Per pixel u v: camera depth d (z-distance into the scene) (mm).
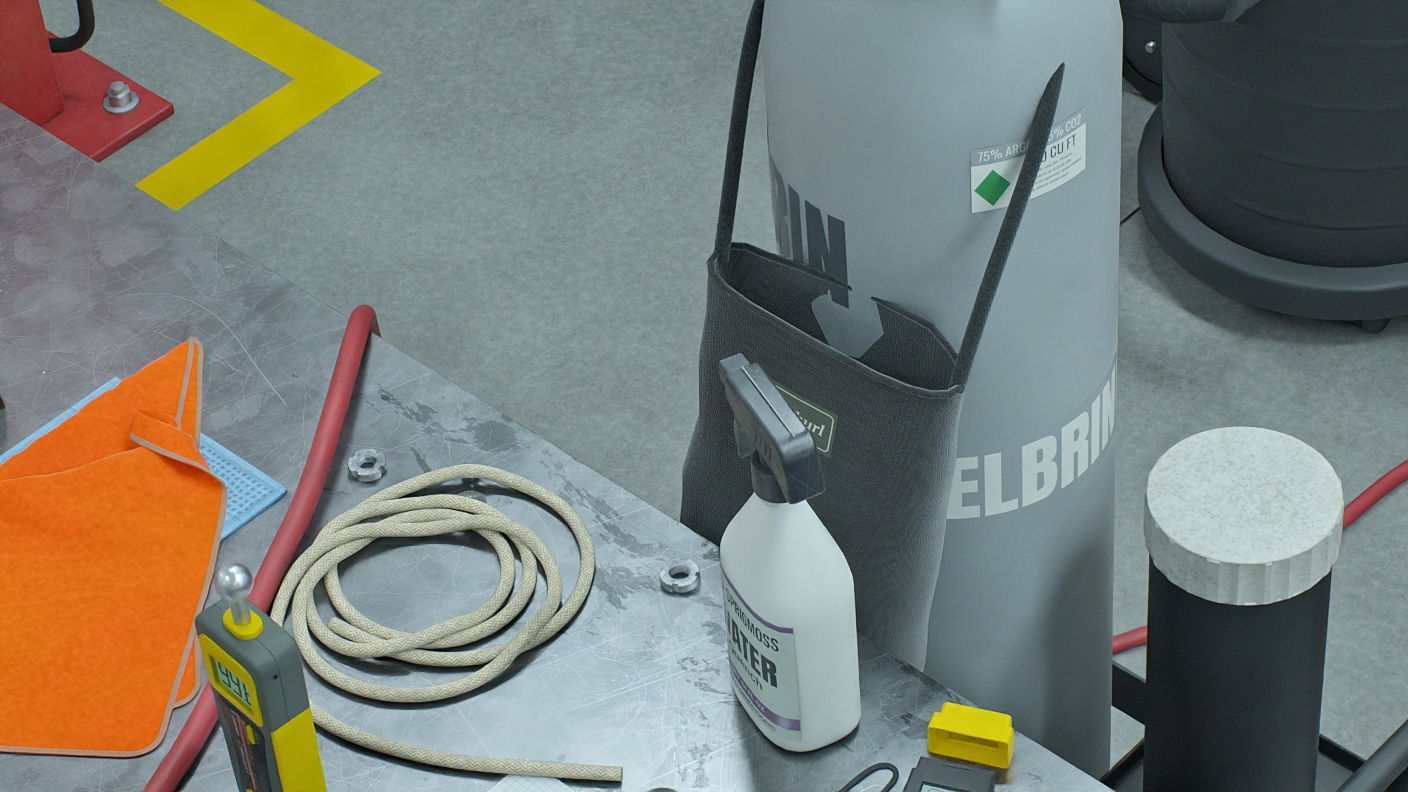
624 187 4019
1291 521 2305
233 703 2104
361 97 4177
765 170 4024
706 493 2342
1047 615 2444
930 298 2220
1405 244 3653
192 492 2387
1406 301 3670
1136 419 3681
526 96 4156
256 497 2383
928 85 2110
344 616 2291
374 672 2261
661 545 2327
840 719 2173
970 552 2377
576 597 2284
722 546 2140
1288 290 3673
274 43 4267
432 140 4107
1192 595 2327
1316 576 2316
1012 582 2404
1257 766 2424
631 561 2318
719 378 2271
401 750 2198
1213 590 2304
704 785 2171
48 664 2279
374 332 2572
